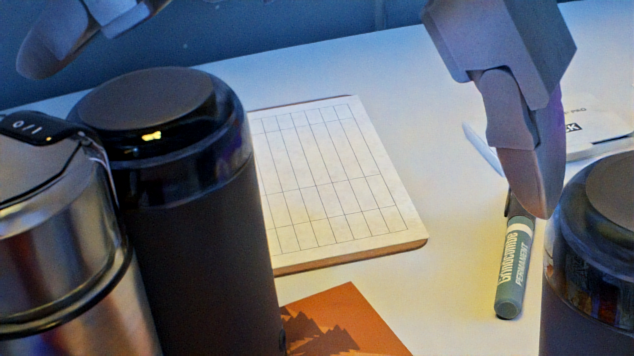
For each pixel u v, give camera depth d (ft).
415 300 1.858
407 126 2.415
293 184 2.166
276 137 2.341
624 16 3.044
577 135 2.289
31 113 1.158
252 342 1.544
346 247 1.973
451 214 2.098
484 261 1.963
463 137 2.373
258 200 1.484
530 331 1.791
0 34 2.438
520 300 1.801
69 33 0.812
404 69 2.687
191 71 1.418
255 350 1.558
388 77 2.644
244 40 2.797
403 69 2.687
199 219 1.353
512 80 0.802
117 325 1.190
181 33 2.695
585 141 2.266
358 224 2.040
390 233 2.015
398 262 1.955
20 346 1.092
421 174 2.230
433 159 2.285
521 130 0.837
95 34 0.881
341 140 2.330
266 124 2.395
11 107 2.577
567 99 2.441
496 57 0.792
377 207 2.093
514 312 1.798
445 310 1.836
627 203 1.137
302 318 1.803
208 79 1.397
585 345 1.172
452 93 2.567
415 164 2.266
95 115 1.303
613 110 2.506
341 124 2.396
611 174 1.189
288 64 2.715
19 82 2.547
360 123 2.401
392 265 1.947
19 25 2.451
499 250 1.994
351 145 2.310
